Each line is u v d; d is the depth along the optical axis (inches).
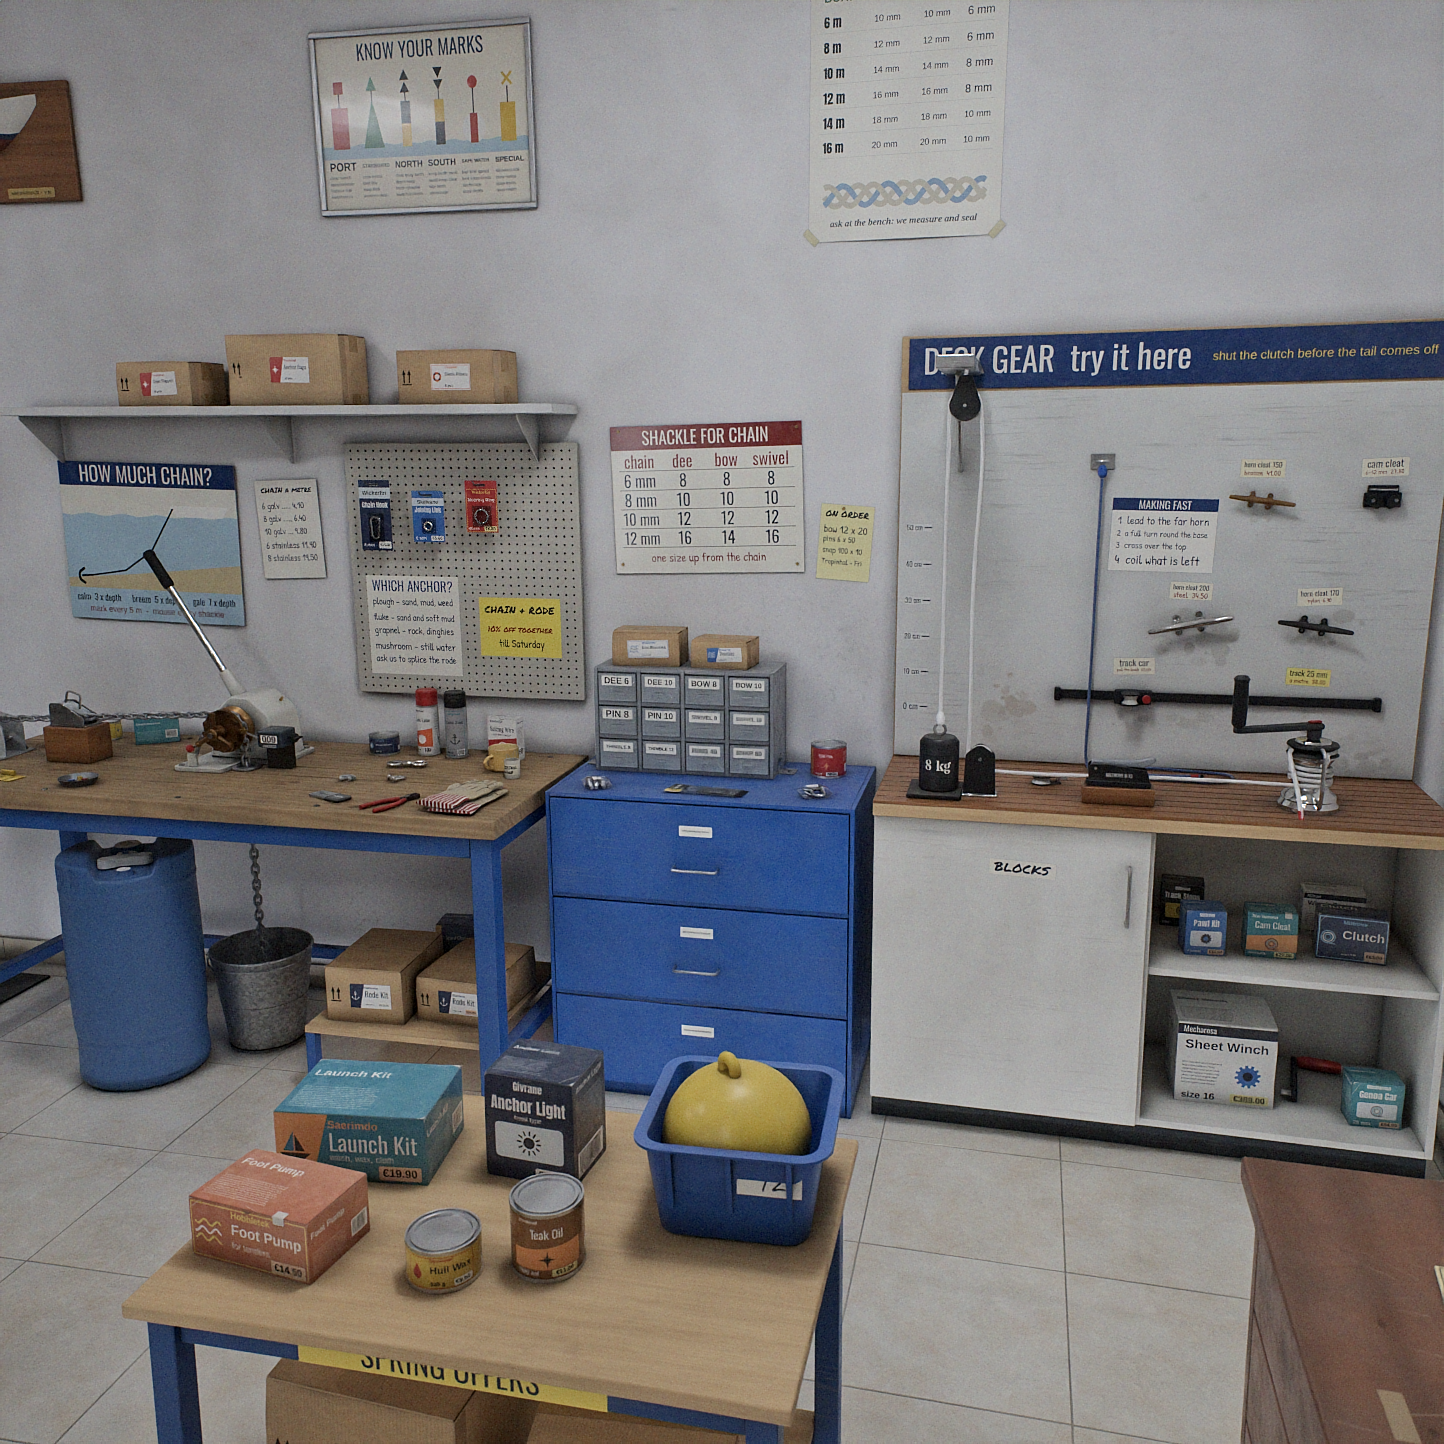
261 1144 132.09
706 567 146.09
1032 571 136.72
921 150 132.05
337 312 150.36
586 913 137.81
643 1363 62.09
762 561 144.45
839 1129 133.75
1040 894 125.29
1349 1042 139.31
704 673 139.80
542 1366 61.97
